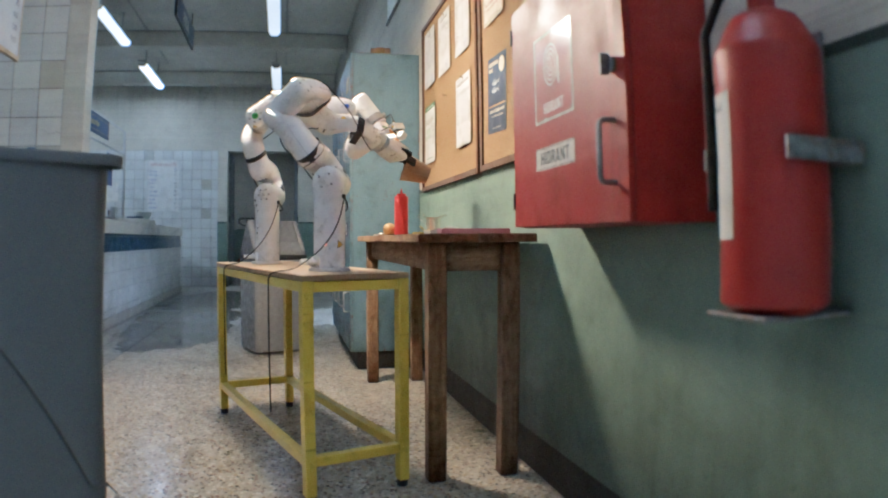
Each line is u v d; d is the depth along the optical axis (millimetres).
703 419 1082
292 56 8683
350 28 7514
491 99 2269
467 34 2532
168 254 7477
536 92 1421
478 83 2421
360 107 2485
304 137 1871
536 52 1416
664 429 1206
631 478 1319
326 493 1709
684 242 1163
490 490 1728
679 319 1174
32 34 2946
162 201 9342
